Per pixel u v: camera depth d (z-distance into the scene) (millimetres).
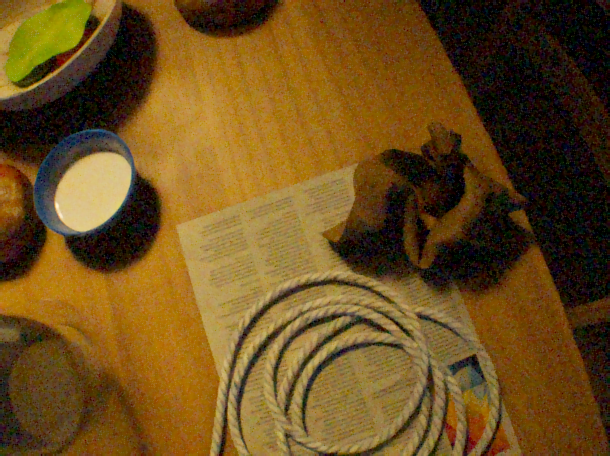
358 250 392
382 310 362
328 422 353
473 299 375
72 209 399
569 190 1171
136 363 376
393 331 356
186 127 438
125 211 385
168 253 402
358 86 440
